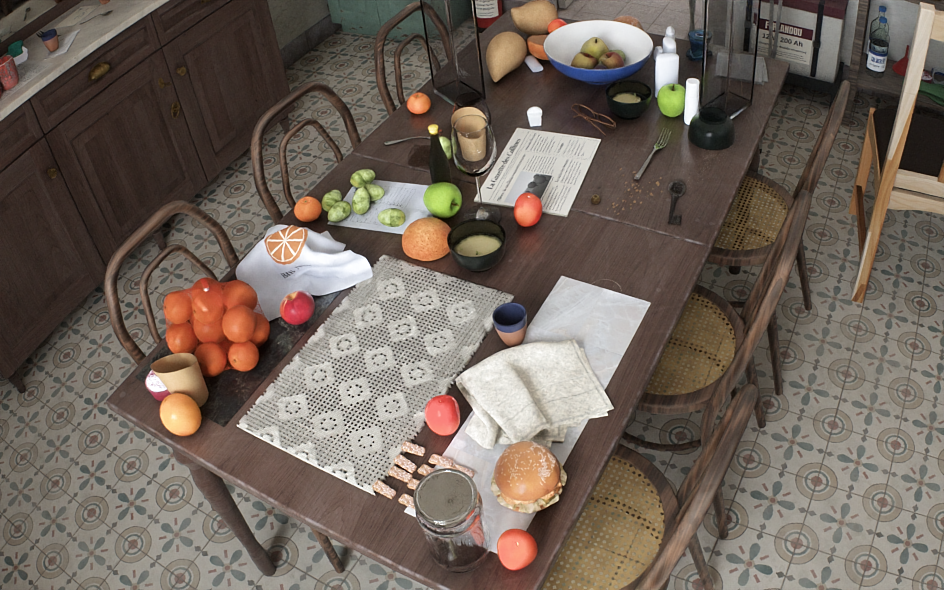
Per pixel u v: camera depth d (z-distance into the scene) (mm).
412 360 1418
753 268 2572
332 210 1701
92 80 2391
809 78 3135
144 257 2948
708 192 1678
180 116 2802
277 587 1917
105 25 2416
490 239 1592
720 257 1969
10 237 2259
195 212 1712
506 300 1497
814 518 1893
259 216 3047
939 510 1835
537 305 1488
